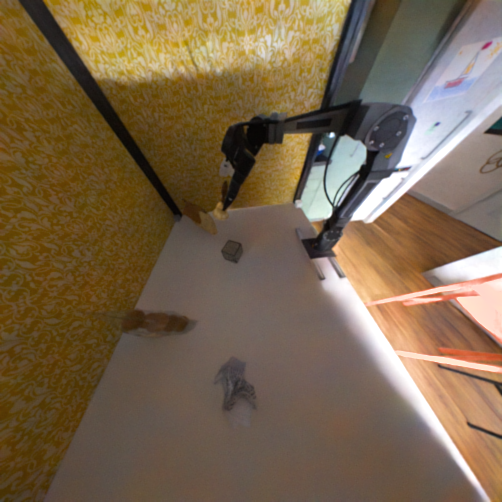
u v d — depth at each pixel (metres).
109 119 0.447
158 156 0.572
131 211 0.510
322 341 0.363
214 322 0.422
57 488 0.255
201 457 0.262
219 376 0.312
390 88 0.823
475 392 0.778
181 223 0.806
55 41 0.326
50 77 0.320
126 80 0.398
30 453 0.241
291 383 0.316
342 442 0.257
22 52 0.280
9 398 0.226
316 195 1.475
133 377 0.353
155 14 0.319
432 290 0.710
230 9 0.320
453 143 1.027
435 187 1.839
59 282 0.299
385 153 0.232
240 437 0.273
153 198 0.643
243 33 0.347
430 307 1.081
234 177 0.383
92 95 0.400
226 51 0.368
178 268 0.580
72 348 0.309
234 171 0.375
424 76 0.771
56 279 0.295
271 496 0.230
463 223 1.625
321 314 0.406
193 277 0.541
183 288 0.513
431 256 1.378
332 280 0.474
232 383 0.296
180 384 0.334
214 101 0.447
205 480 0.245
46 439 0.260
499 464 0.632
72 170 0.343
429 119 0.919
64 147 0.332
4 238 0.237
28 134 0.277
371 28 0.730
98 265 0.380
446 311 1.052
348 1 0.322
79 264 0.338
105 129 0.441
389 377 0.307
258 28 0.343
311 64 0.397
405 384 0.298
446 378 0.824
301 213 0.752
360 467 0.239
